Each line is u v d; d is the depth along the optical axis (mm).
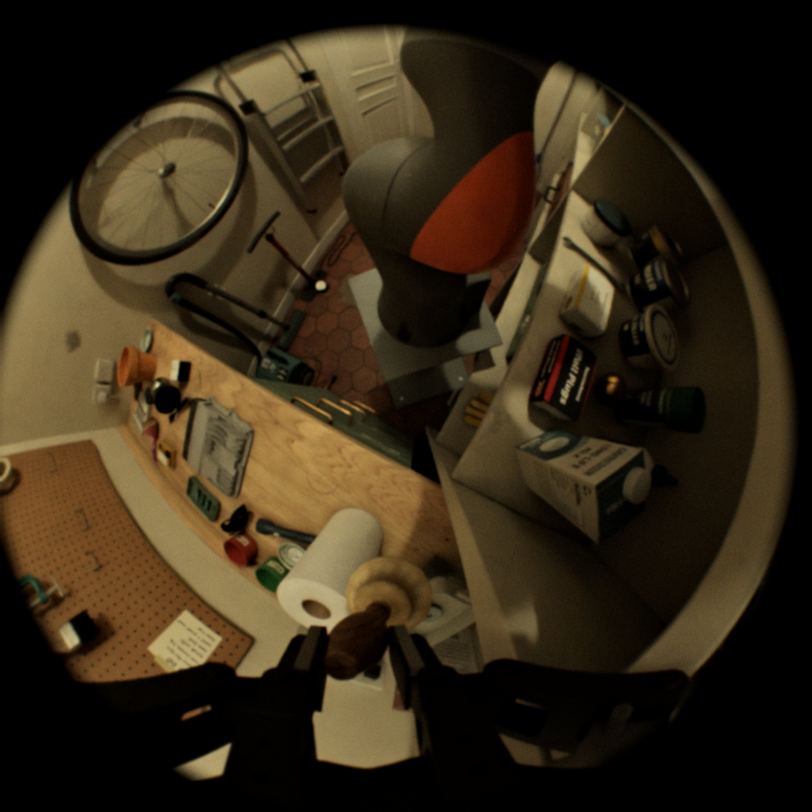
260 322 1183
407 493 450
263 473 485
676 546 128
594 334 257
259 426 474
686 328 179
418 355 559
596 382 291
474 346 541
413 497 449
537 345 300
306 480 473
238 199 507
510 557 162
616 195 152
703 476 120
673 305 160
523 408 314
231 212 533
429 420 1322
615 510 134
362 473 456
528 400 311
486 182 108
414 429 1337
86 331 242
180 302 574
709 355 122
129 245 239
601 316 232
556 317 290
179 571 345
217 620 293
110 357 393
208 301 754
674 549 129
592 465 162
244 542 477
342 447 455
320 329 1339
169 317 598
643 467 127
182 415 508
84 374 292
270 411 467
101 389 382
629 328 236
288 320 1322
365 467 454
